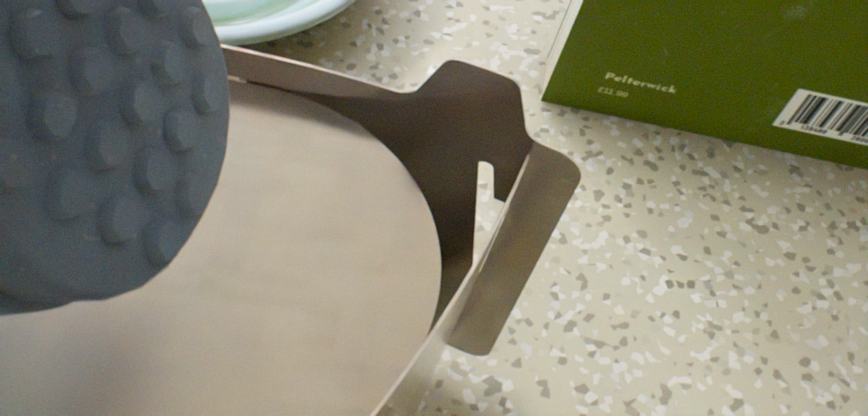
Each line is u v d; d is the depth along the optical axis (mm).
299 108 182
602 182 294
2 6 58
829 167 316
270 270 162
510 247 204
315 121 181
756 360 270
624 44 284
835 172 315
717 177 304
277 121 179
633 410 254
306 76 180
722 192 301
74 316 152
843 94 292
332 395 152
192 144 72
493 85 171
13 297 62
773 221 298
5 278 59
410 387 165
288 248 165
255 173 172
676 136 310
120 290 65
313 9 280
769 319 278
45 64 60
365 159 178
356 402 152
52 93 60
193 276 159
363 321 160
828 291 288
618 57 289
